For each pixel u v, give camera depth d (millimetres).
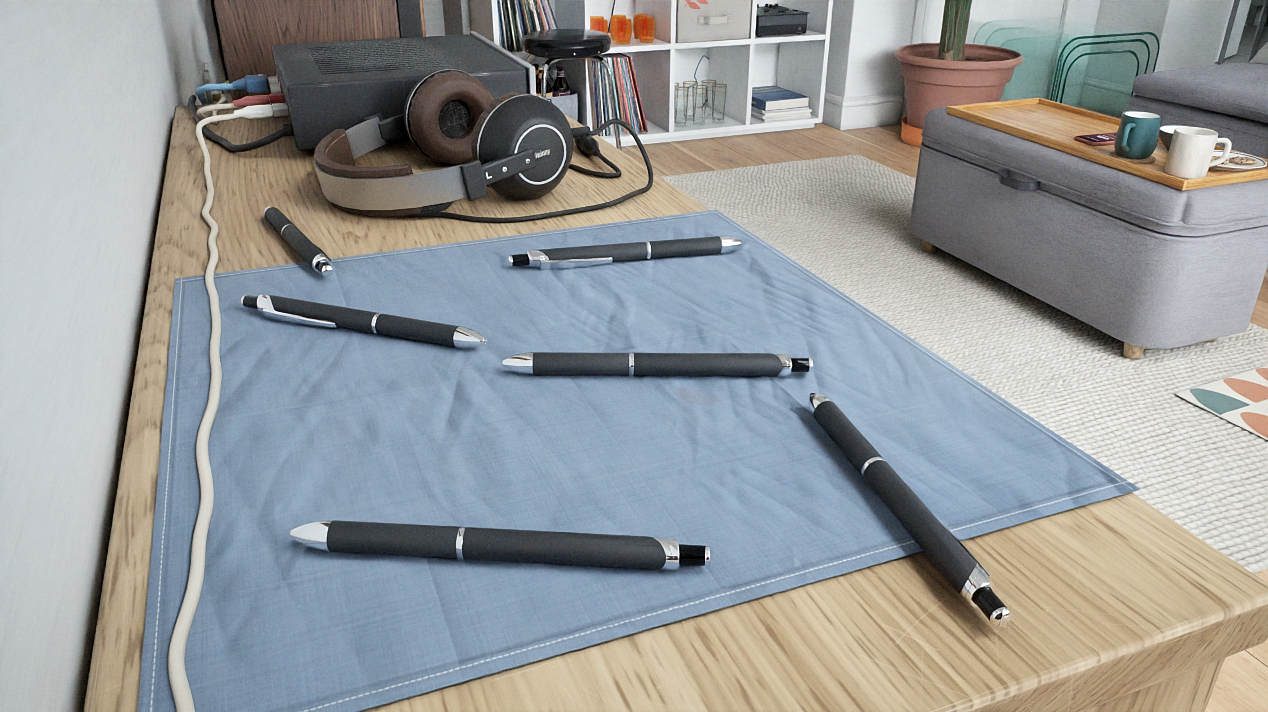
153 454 374
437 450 375
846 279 2585
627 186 700
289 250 579
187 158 767
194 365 439
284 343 460
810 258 2726
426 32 4151
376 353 451
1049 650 280
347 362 442
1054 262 2264
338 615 291
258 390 418
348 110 758
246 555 316
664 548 304
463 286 525
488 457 370
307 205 658
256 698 261
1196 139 1951
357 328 467
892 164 3660
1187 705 322
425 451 374
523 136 631
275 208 621
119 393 428
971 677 271
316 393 416
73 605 294
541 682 269
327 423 393
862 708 260
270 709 258
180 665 269
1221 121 2759
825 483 355
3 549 240
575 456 371
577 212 642
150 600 297
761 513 338
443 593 300
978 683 268
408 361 443
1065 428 1898
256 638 282
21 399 278
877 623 290
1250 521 1618
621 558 305
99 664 274
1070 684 275
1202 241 1975
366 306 500
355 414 400
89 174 450
